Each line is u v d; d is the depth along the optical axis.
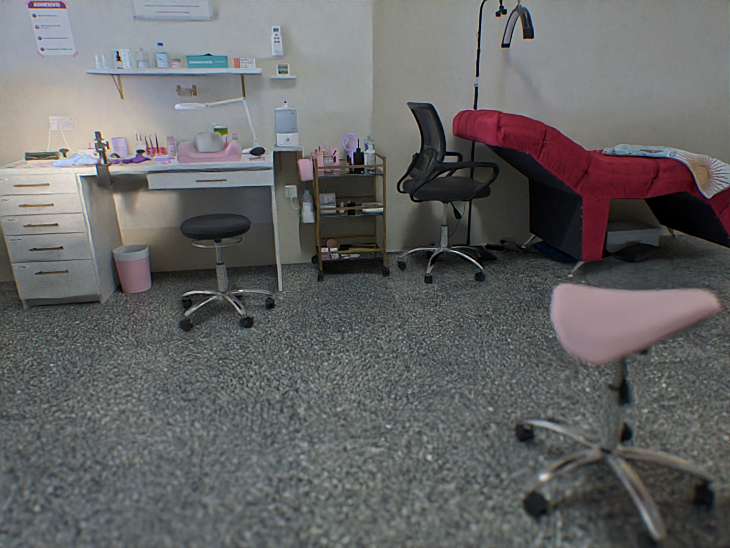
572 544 1.404
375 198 3.564
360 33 3.261
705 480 1.513
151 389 2.155
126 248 3.246
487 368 2.265
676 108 3.857
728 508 1.521
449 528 1.456
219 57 3.054
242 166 2.876
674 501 1.545
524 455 1.735
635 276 3.308
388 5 3.346
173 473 1.683
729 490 1.586
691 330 2.586
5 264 3.385
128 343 2.549
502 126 2.921
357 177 3.543
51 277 2.926
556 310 1.398
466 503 1.541
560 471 1.494
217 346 2.501
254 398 2.076
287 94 3.309
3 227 2.807
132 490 1.618
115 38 3.076
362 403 2.030
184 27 3.109
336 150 3.406
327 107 3.370
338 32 3.241
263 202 3.494
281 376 2.230
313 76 3.299
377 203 3.439
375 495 1.576
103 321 2.797
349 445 1.795
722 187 3.168
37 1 2.966
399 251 3.887
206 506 1.549
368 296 3.065
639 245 3.667
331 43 3.254
